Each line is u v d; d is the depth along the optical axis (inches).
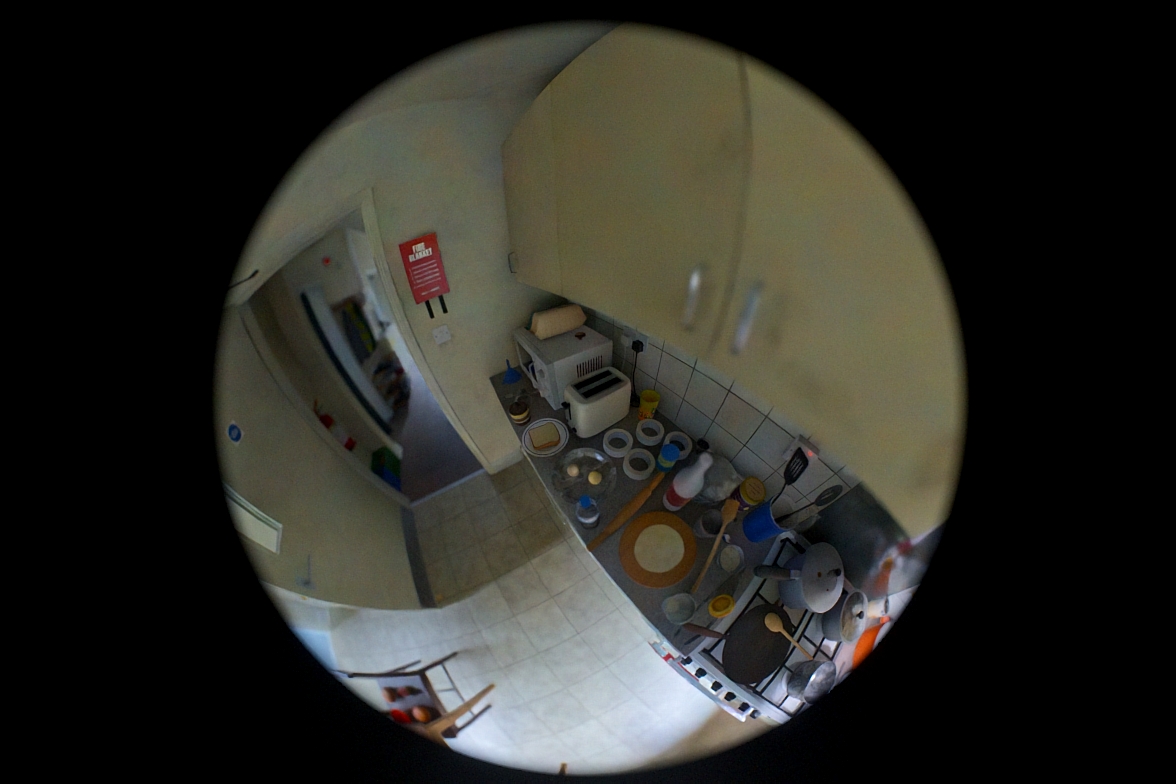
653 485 24.86
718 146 4.24
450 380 40.57
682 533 19.69
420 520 48.82
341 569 12.40
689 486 18.54
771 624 8.91
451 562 40.99
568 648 27.00
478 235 27.81
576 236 16.35
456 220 23.76
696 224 8.05
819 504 11.61
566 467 28.79
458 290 31.77
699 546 19.34
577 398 28.60
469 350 39.96
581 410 28.22
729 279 8.34
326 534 13.64
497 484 61.89
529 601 36.11
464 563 41.56
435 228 22.45
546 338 35.86
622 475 27.66
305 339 23.88
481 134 14.69
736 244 7.03
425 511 51.53
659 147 6.27
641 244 11.65
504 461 64.73
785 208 4.12
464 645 23.38
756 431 21.37
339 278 46.57
